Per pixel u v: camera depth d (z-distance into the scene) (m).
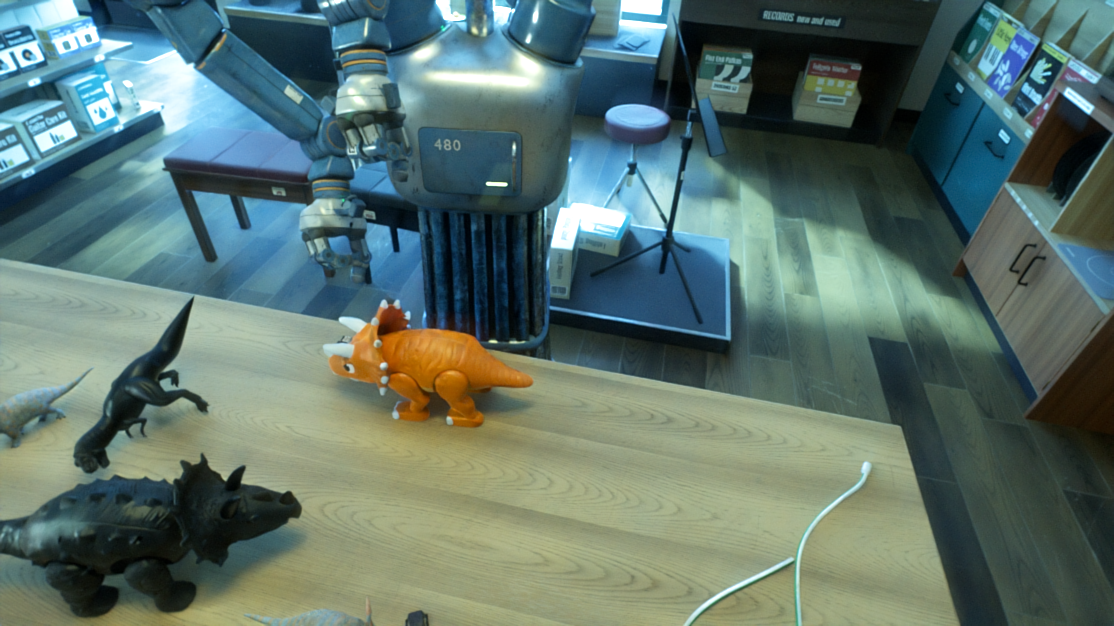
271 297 2.410
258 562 0.727
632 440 0.898
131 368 0.840
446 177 1.089
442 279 1.294
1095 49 2.391
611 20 3.917
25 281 1.116
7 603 0.676
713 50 3.947
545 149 1.065
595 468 0.856
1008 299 2.308
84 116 3.132
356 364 0.851
